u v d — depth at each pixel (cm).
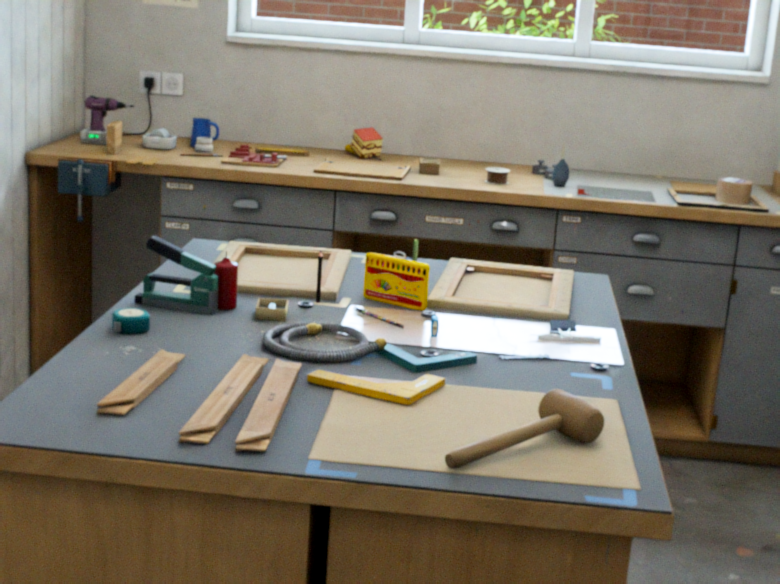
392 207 419.7
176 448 185.8
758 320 417.2
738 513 394.8
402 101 468.7
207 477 180.8
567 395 199.9
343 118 472.5
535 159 469.3
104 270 497.3
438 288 278.4
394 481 179.5
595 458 192.6
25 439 185.0
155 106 478.4
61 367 216.8
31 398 201.4
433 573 184.4
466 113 467.5
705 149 462.2
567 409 197.4
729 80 452.5
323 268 296.0
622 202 408.2
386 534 183.6
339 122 473.0
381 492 178.7
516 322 261.8
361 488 178.8
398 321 256.7
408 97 468.1
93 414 196.6
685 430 436.1
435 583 184.8
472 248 479.2
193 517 186.0
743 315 417.3
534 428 193.8
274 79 471.3
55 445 183.7
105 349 227.9
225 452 185.6
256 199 423.6
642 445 199.5
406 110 469.4
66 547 189.4
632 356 483.8
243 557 186.9
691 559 361.5
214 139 454.4
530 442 197.1
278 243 426.8
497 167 458.9
